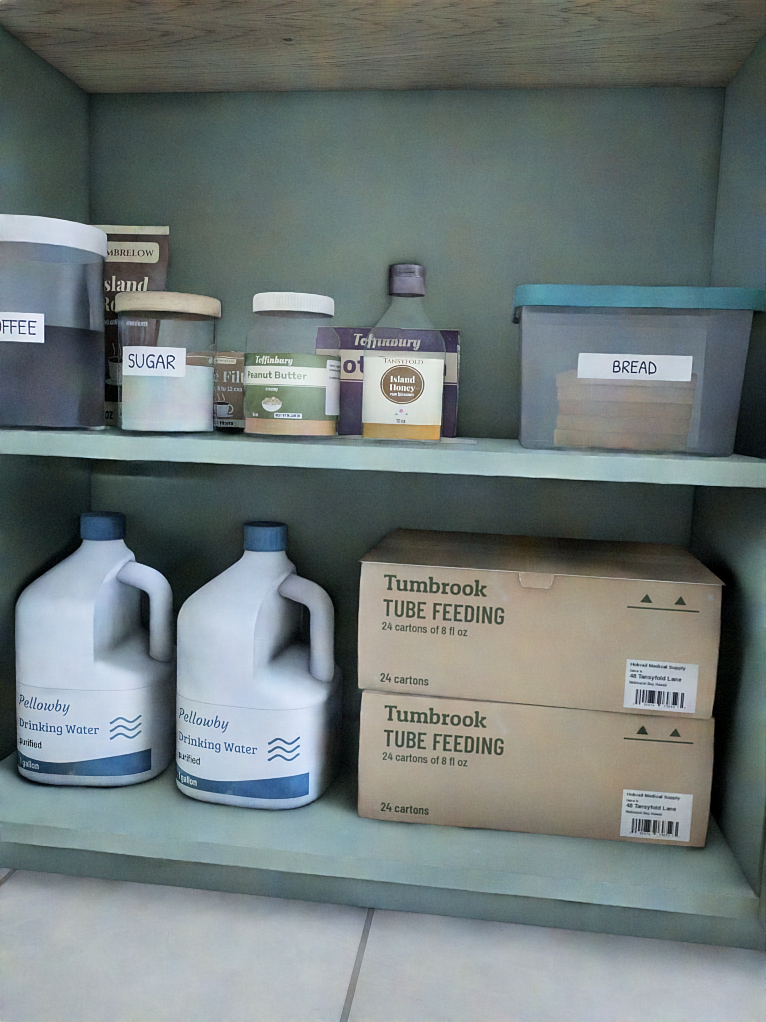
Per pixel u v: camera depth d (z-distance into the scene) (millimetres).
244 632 764
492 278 948
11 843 780
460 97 931
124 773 816
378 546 835
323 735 802
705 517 889
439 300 958
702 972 672
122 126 982
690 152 907
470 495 979
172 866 761
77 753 809
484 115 930
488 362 959
